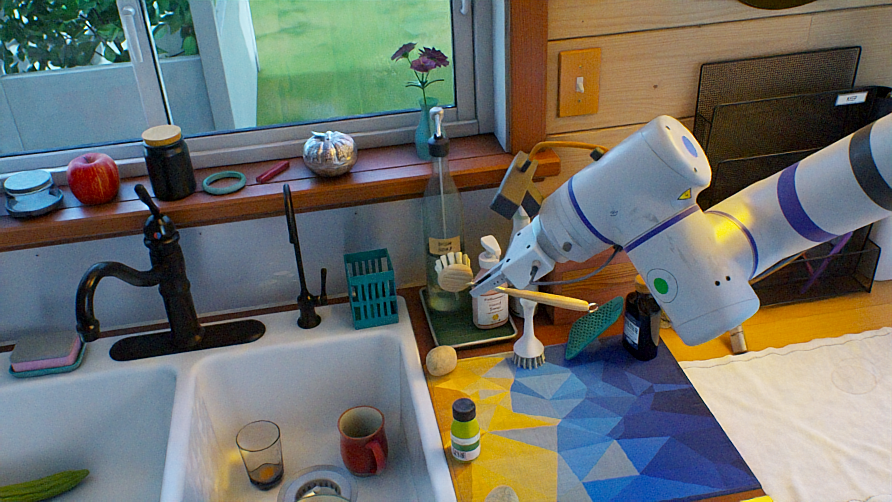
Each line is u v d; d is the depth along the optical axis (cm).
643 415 122.0
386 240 148.6
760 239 98.0
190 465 120.5
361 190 137.4
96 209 133.7
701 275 93.1
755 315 148.0
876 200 87.4
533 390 127.9
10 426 136.6
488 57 143.9
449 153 145.2
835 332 142.8
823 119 150.9
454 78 146.3
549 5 132.4
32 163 143.0
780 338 142.2
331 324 143.6
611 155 97.6
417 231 148.8
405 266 152.1
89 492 140.0
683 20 137.9
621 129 146.2
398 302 148.2
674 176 92.6
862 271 149.0
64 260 139.2
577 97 140.8
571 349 133.0
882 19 144.6
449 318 144.4
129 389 137.5
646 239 95.1
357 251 148.6
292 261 147.3
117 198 136.7
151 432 142.0
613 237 99.4
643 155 93.8
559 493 110.2
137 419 140.4
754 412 126.4
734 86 144.2
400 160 143.7
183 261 133.1
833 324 144.7
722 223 97.4
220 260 144.5
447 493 110.1
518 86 136.6
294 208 136.9
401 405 143.3
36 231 130.7
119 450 142.4
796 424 123.5
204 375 137.4
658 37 138.6
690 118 147.9
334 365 142.6
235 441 145.0
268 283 148.6
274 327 143.7
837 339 139.8
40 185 130.4
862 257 152.3
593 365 132.2
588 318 136.6
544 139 142.4
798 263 145.3
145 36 133.1
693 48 140.8
